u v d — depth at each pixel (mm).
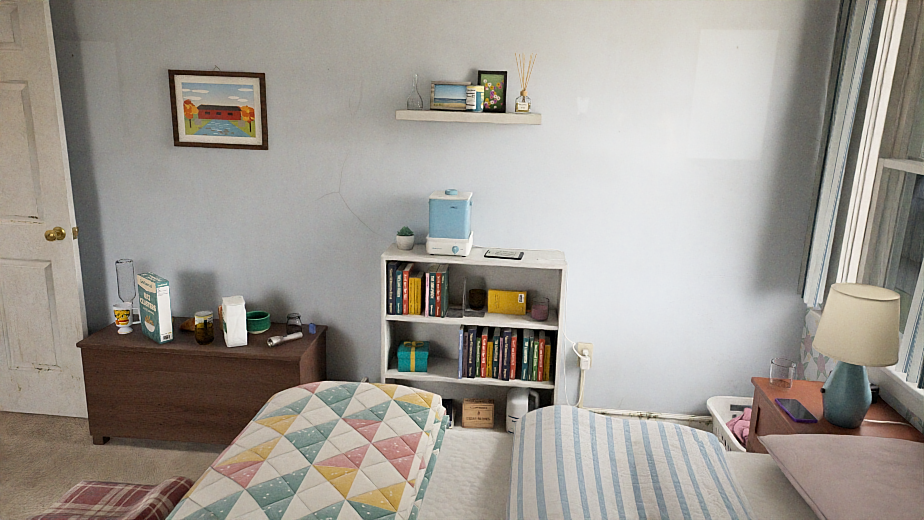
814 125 2839
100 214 3240
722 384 3147
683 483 1640
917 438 2076
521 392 3040
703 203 2958
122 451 3005
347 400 1944
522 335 3143
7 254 3113
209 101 3051
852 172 2635
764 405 2377
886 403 2305
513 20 2852
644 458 1755
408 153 3029
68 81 3099
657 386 3179
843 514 1499
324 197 3115
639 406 3212
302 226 3158
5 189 3040
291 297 3249
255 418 1894
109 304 3349
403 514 1486
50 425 3215
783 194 2917
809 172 2885
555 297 3084
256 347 2920
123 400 2978
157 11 2986
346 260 3178
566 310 3133
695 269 3030
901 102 2523
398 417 1871
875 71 2521
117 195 3209
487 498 1684
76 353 3192
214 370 2901
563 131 2941
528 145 2970
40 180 3010
